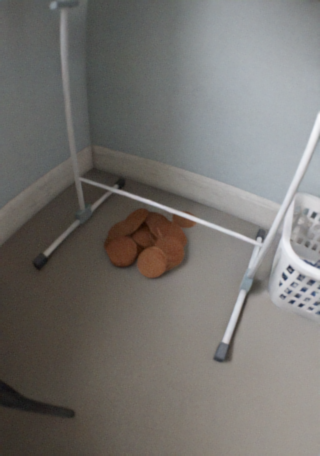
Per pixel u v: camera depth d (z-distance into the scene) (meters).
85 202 1.027
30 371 0.561
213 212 1.056
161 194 1.104
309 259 0.926
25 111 0.691
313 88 0.585
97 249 0.866
